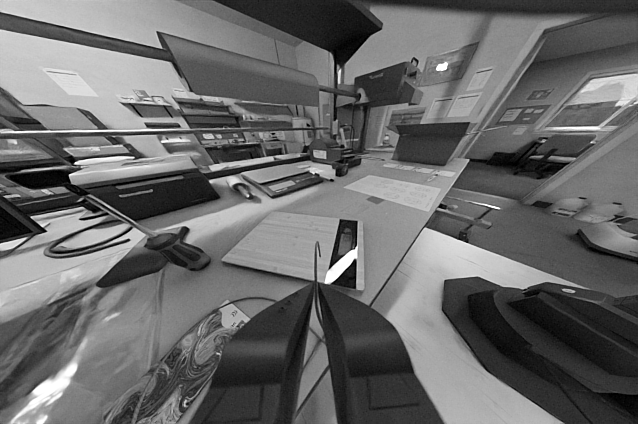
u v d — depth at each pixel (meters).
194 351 0.134
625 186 1.231
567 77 2.412
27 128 1.511
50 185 0.305
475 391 0.189
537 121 2.822
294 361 0.059
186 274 0.211
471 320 0.253
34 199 1.394
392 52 1.816
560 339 0.186
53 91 1.506
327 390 0.193
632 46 2.005
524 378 0.194
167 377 0.120
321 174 0.665
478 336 0.233
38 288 0.198
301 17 0.497
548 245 1.120
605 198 1.325
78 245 0.274
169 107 2.078
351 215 0.343
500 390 0.189
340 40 0.632
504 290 0.244
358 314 0.055
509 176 2.623
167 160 0.384
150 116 2.005
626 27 1.658
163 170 0.336
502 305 0.224
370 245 0.253
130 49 0.284
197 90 0.344
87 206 0.367
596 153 1.238
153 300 0.179
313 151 0.876
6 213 0.261
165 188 0.348
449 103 1.701
